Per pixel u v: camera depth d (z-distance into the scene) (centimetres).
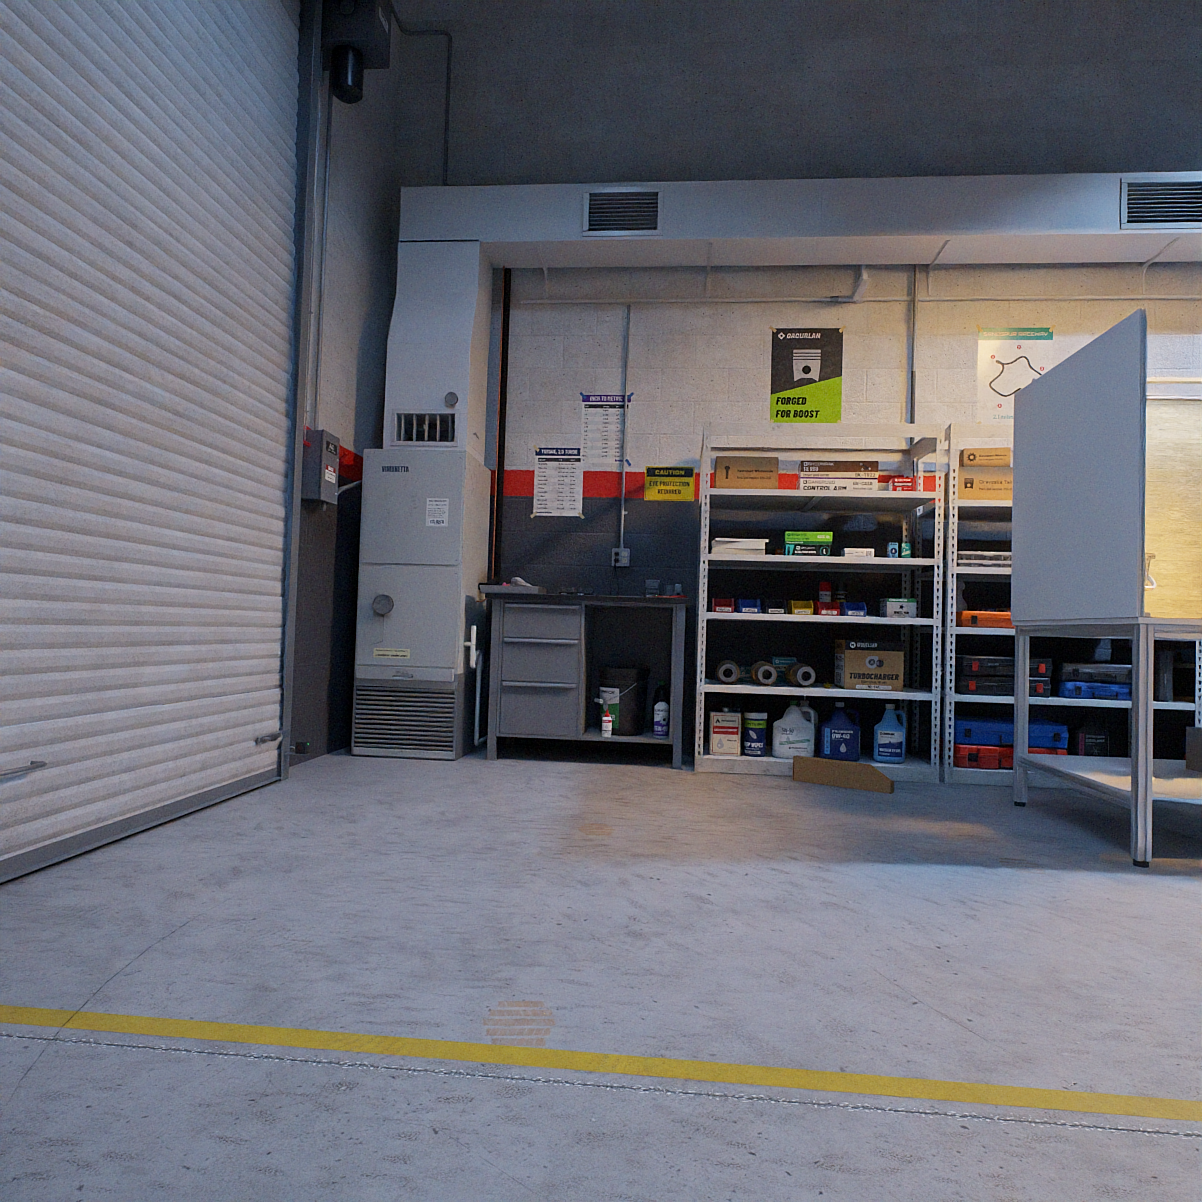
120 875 230.5
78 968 169.4
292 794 344.4
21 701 227.5
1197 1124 126.4
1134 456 278.3
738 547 439.3
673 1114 124.8
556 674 446.2
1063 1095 133.3
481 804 336.6
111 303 262.5
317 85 388.5
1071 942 201.9
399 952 182.8
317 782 371.6
